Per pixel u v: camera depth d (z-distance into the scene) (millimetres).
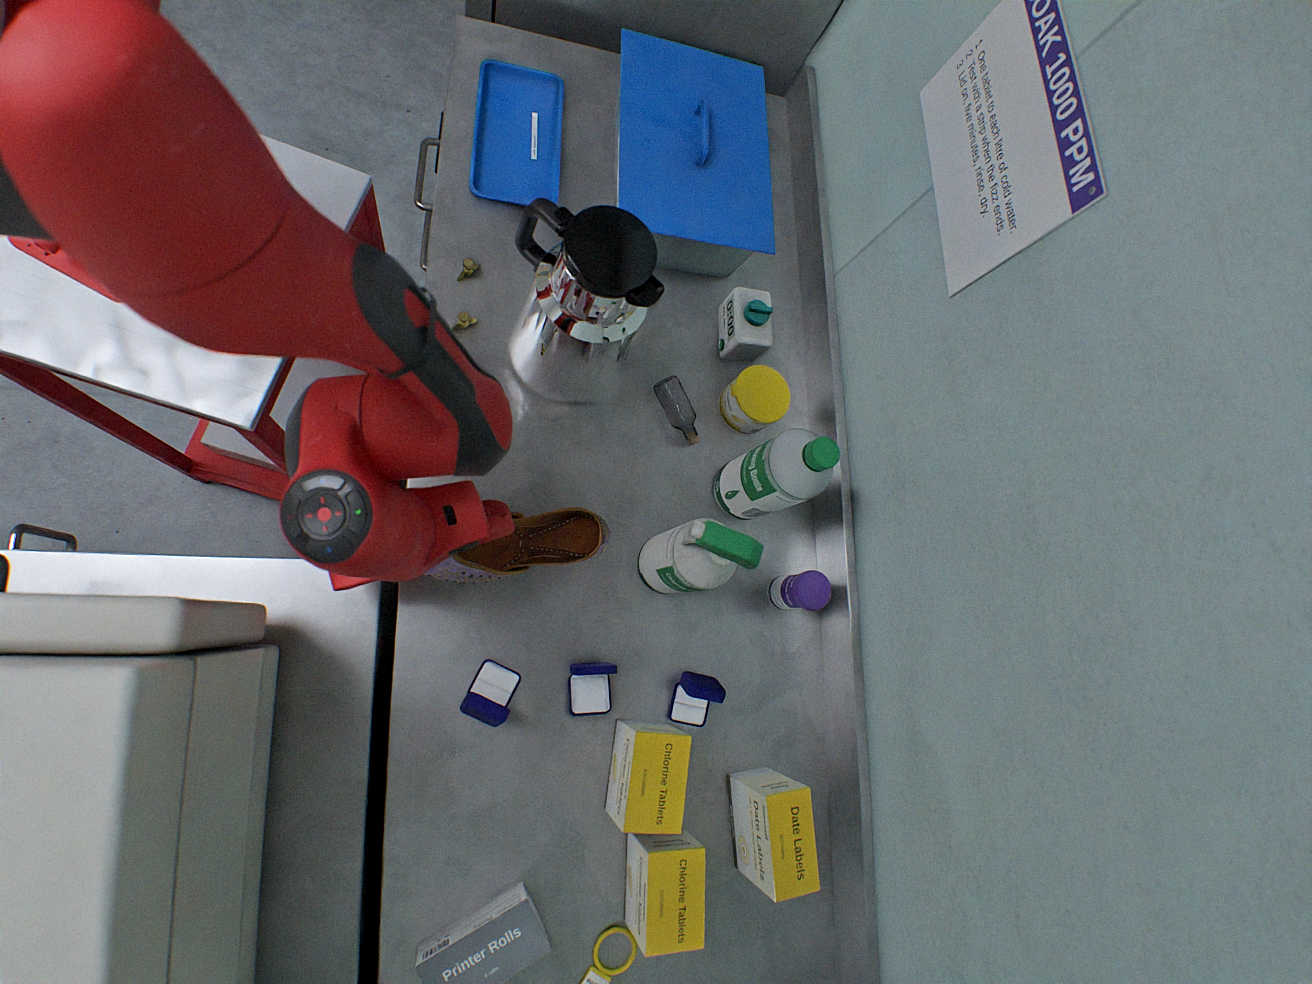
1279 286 421
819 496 970
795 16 1036
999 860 620
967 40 729
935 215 777
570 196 968
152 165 255
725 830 833
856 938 801
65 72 222
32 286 687
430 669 763
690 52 956
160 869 411
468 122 941
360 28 1883
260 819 641
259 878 639
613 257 641
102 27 229
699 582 716
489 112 951
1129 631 514
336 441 495
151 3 481
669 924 692
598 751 805
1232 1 450
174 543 1444
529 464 858
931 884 707
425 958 653
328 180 827
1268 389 426
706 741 852
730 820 838
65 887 341
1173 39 496
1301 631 397
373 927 805
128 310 716
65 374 708
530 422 871
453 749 752
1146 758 490
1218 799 436
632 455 908
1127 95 536
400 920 693
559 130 965
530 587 823
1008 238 661
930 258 783
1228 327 453
